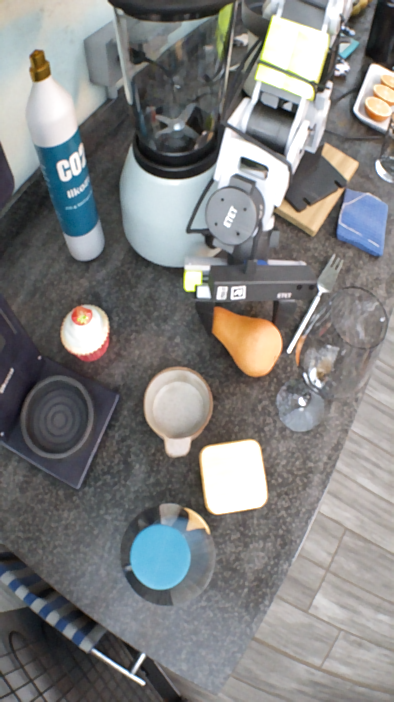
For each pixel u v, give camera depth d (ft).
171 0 1.015
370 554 4.223
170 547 0.816
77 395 1.784
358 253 2.168
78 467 1.668
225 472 1.406
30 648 1.601
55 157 1.510
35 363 1.745
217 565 1.574
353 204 2.248
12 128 1.830
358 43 3.085
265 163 1.403
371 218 2.221
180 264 2.031
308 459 1.745
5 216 2.023
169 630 1.466
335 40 1.506
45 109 1.332
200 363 1.911
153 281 2.075
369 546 4.261
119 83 2.420
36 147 1.483
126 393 1.851
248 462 1.420
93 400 1.781
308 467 1.732
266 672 3.719
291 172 1.379
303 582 4.127
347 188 2.357
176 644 1.442
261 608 1.504
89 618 2.087
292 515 1.653
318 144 2.127
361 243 2.150
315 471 1.725
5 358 1.501
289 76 1.319
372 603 3.990
